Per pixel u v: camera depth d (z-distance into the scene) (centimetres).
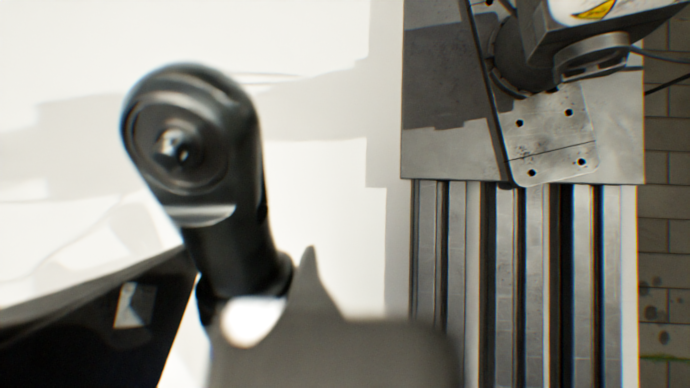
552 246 36.9
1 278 37.5
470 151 33.6
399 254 37.7
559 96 32.8
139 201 37.9
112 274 10.7
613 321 33.4
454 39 34.1
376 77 38.6
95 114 38.4
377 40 38.8
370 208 37.9
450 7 34.3
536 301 33.5
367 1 39.1
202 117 9.6
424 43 34.1
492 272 34.1
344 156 38.2
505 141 32.6
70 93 38.5
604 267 33.7
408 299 37.5
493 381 33.2
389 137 38.3
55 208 37.9
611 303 33.5
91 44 38.8
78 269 37.6
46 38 38.8
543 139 32.6
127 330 10.7
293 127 38.4
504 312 33.4
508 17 32.3
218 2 39.0
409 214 37.9
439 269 34.3
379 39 38.9
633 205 38.3
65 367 8.5
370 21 39.0
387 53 38.8
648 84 124.1
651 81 124.1
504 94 32.8
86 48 38.8
